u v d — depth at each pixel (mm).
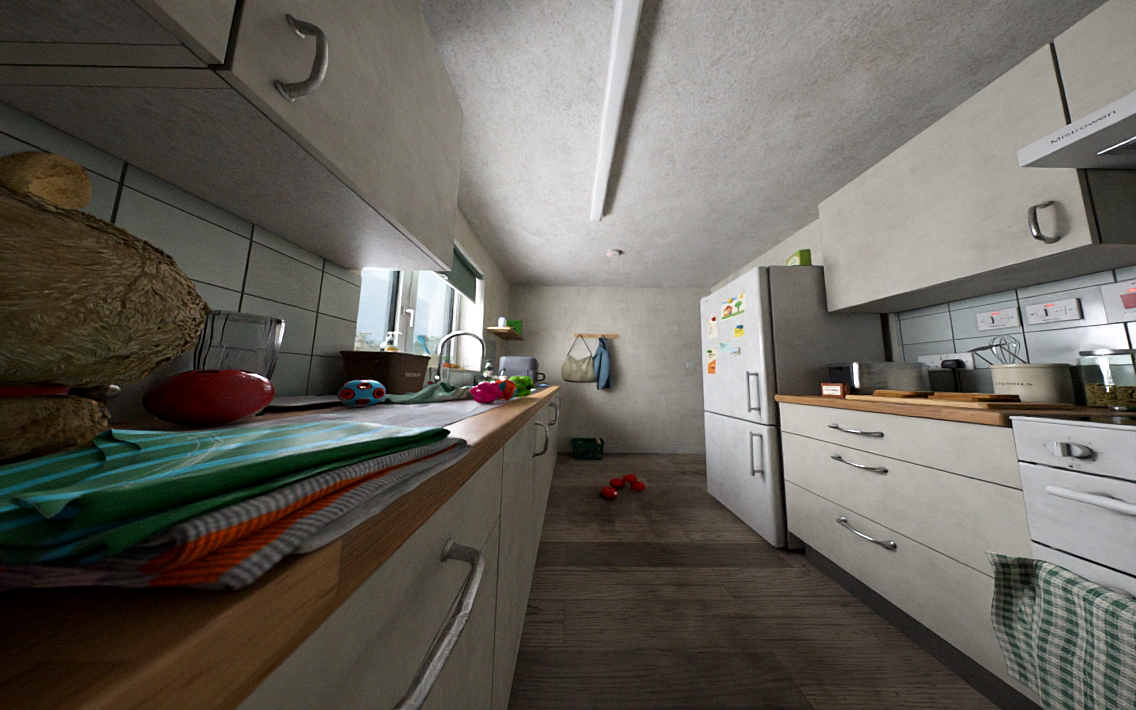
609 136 990
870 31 720
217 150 359
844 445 850
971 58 777
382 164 477
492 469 358
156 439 151
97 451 137
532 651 685
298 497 91
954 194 785
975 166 745
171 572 70
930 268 835
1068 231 603
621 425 2574
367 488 110
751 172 1212
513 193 1367
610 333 2678
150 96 290
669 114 951
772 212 1499
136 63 260
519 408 512
